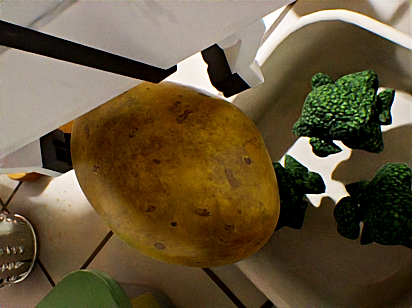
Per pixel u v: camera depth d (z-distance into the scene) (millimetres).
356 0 219
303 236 213
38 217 349
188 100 143
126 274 285
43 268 337
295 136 222
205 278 249
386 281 188
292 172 188
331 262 204
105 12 91
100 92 120
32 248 336
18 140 137
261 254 208
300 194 195
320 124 178
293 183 187
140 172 135
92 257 306
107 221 156
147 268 276
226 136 136
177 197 133
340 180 206
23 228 336
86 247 311
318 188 185
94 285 216
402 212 153
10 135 133
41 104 120
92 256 306
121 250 291
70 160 187
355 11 218
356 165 203
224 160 134
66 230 326
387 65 192
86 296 218
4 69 103
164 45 105
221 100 150
